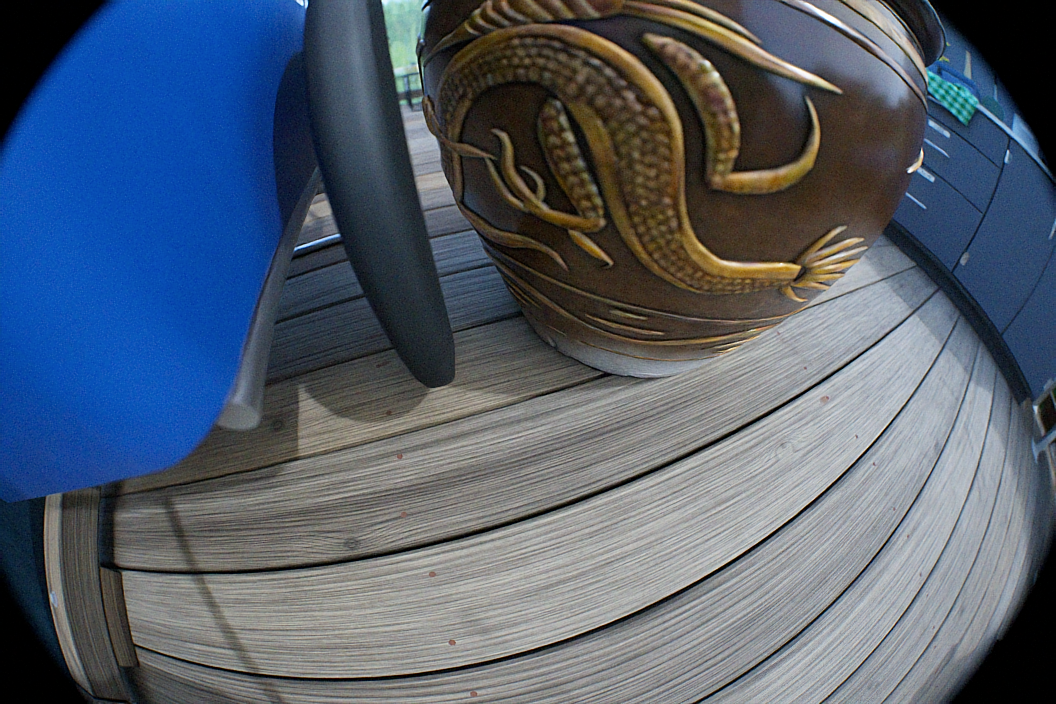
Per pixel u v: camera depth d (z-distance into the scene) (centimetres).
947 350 44.7
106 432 5.1
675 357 34.1
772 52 7.3
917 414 35.3
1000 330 34.9
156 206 5.7
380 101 10.0
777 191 13.0
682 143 12.7
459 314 51.1
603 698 19.6
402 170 12.8
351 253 13.6
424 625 25.1
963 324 52.0
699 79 9.6
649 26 8.6
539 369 44.3
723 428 37.8
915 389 41.1
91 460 5.4
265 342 13.9
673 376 43.0
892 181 10.4
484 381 43.3
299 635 22.5
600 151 14.7
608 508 32.8
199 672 14.7
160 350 6.5
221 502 31.3
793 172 11.5
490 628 25.1
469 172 23.0
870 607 18.7
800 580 24.4
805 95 8.2
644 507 32.6
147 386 6.1
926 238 61.7
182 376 7.5
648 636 23.7
